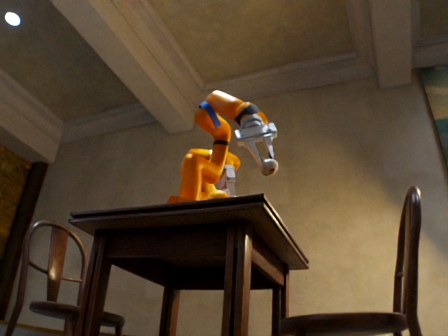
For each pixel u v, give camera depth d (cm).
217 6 309.1
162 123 389.7
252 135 118.7
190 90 394.4
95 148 448.9
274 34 332.5
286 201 310.1
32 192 445.9
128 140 430.2
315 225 288.9
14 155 453.6
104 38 288.0
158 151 400.5
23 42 352.0
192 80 386.5
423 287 231.9
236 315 88.9
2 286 381.7
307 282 268.1
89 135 464.7
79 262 366.3
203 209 100.2
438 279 230.2
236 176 343.4
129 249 112.6
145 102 360.0
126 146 426.3
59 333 182.9
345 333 102.0
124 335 302.5
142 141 419.2
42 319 347.5
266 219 101.5
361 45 325.6
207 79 393.0
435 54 317.4
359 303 244.8
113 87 411.8
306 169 317.8
